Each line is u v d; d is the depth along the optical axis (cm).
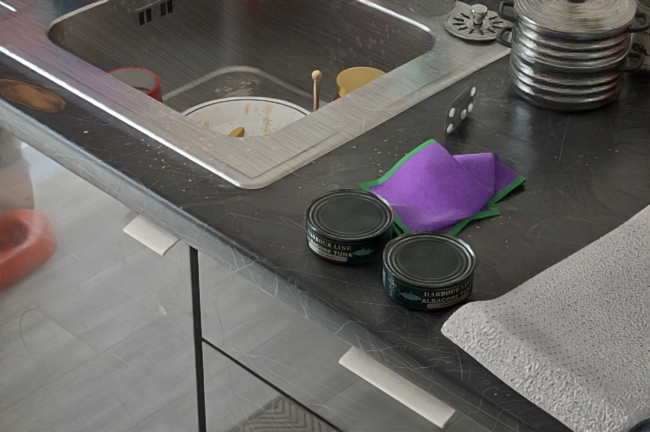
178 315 159.5
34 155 167.5
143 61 192.3
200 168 153.0
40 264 177.6
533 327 128.5
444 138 158.3
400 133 159.1
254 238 142.9
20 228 177.4
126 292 165.5
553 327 129.0
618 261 136.8
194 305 156.8
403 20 180.9
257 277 141.9
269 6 197.3
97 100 163.4
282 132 158.5
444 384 128.1
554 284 134.0
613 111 163.3
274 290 140.7
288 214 146.3
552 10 158.1
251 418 158.7
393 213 140.9
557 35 157.0
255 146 156.2
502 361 124.8
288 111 180.2
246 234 143.4
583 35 156.4
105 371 177.1
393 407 139.4
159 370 167.5
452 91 166.6
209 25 198.8
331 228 139.3
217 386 161.0
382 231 138.9
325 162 154.2
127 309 166.9
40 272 178.5
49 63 170.4
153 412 172.8
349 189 144.2
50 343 184.6
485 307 129.5
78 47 183.5
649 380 123.1
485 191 146.5
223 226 144.5
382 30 184.0
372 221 140.4
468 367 127.6
